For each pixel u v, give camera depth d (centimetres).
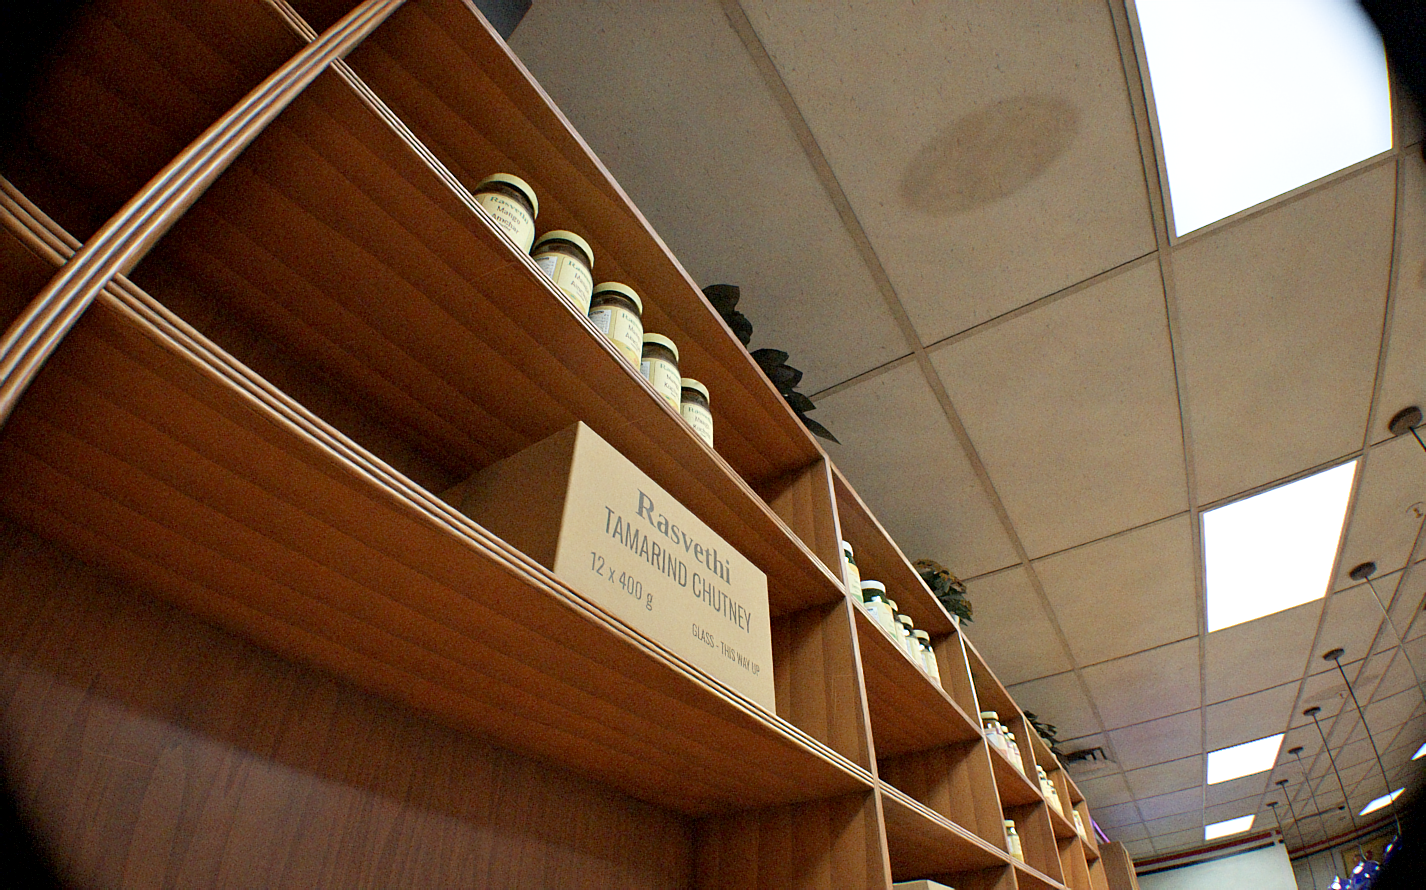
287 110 47.6
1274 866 749.4
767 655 73.8
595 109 127.9
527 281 60.0
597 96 126.0
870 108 128.0
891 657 119.8
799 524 116.0
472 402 71.3
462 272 59.1
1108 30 115.0
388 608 47.8
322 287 59.9
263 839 47.7
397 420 73.2
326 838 51.9
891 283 158.7
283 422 33.5
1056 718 386.3
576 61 121.0
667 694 59.8
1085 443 202.0
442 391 70.0
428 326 63.6
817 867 82.6
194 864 42.7
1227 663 336.2
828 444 201.8
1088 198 141.4
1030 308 163.5
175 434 33.8
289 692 54.2
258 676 52.4
